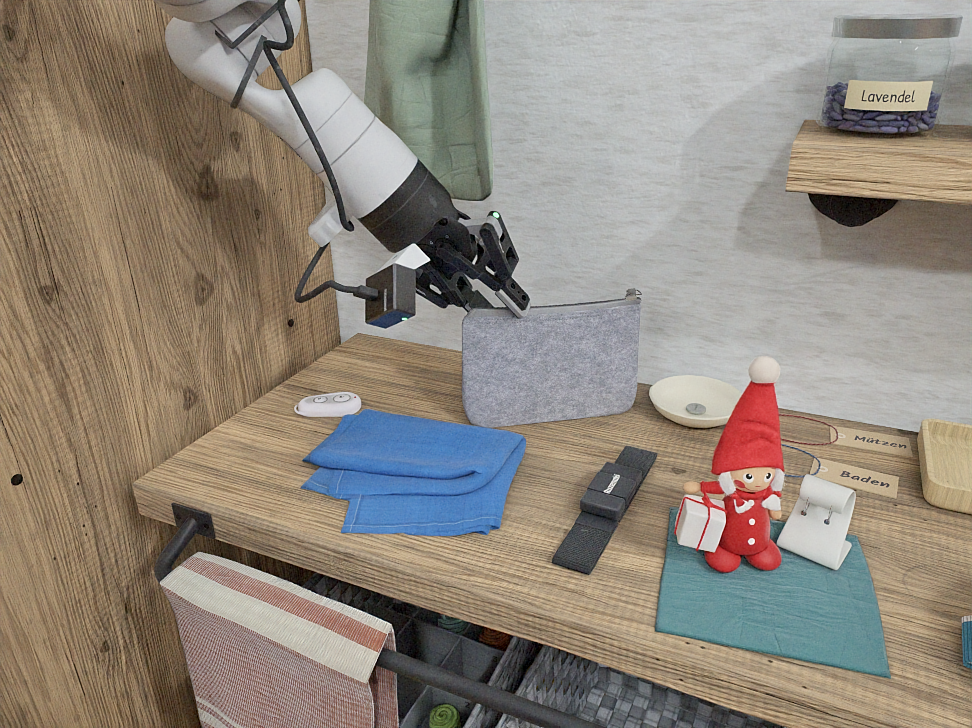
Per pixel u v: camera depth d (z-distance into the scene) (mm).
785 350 778
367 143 613
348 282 980
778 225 732
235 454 727
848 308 736
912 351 727
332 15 840
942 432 716
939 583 553
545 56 761
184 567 617
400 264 632
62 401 647
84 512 686
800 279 744
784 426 758
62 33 593
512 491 665
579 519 615
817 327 755
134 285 695
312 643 550
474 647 966
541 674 839
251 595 587
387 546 601
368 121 617
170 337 745
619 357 763
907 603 536
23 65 569
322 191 929
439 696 914
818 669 485
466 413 759
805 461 700
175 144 711
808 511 580
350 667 536
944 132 597
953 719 450
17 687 653
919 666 485
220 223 781
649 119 743
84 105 620
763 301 767
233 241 803
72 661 702
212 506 654
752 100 698
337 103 600
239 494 668
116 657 750
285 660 571
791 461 701
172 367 754
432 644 1002
